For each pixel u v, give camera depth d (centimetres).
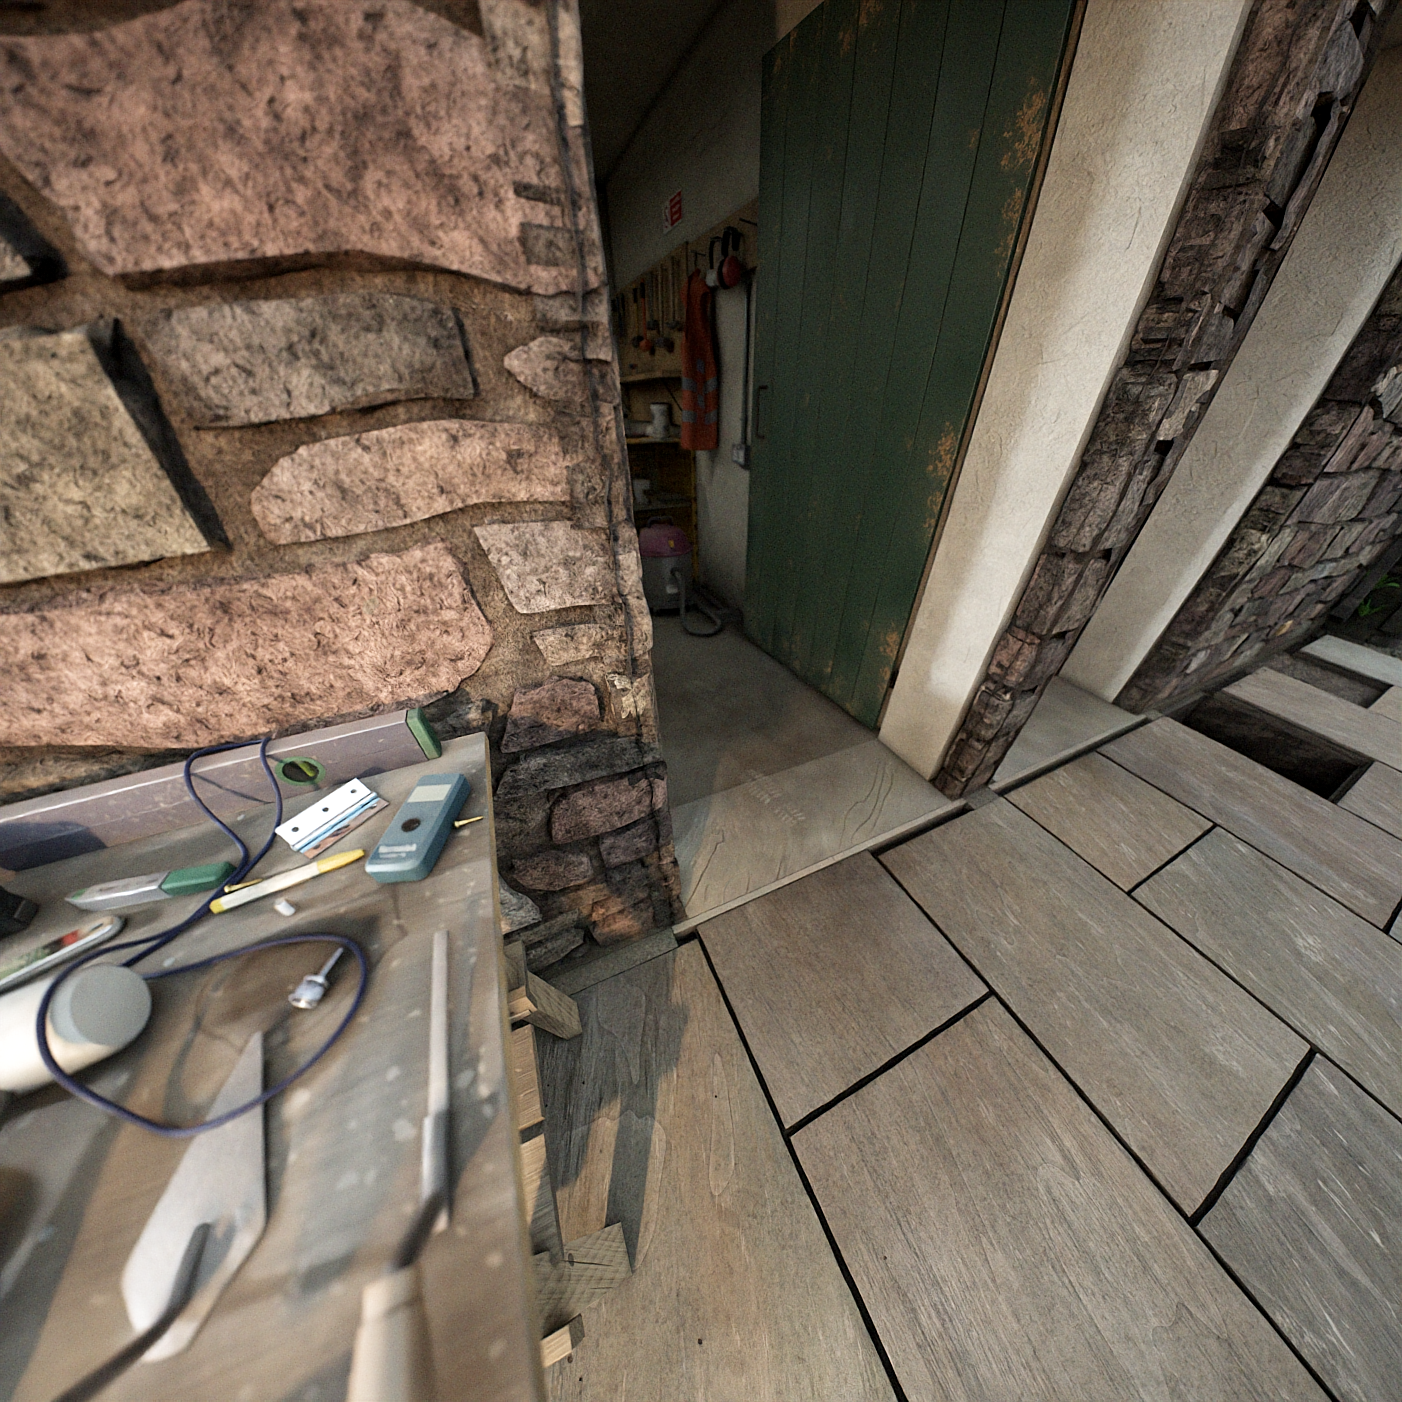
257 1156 22.7
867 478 139.0
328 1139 23.8
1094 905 117.0
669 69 169.3
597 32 148.9
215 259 26.2
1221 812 143.0
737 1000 99.3
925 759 153.7
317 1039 27.8
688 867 127.2
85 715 38.4
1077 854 131.1
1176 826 138.4
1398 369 108.8
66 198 22.4
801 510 171.6
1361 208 96.6
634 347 281.7
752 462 188.9
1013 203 82.0
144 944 32.4
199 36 21.3
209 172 24.0
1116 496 85.7
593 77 173.5
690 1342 60.8
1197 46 53.2
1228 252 60.3
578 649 56.2
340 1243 20.6
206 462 33.4
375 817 43.0
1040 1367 57.4
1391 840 132.3
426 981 30.8
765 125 124.1
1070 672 209.3
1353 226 99.0
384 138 26.5
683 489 297.0
